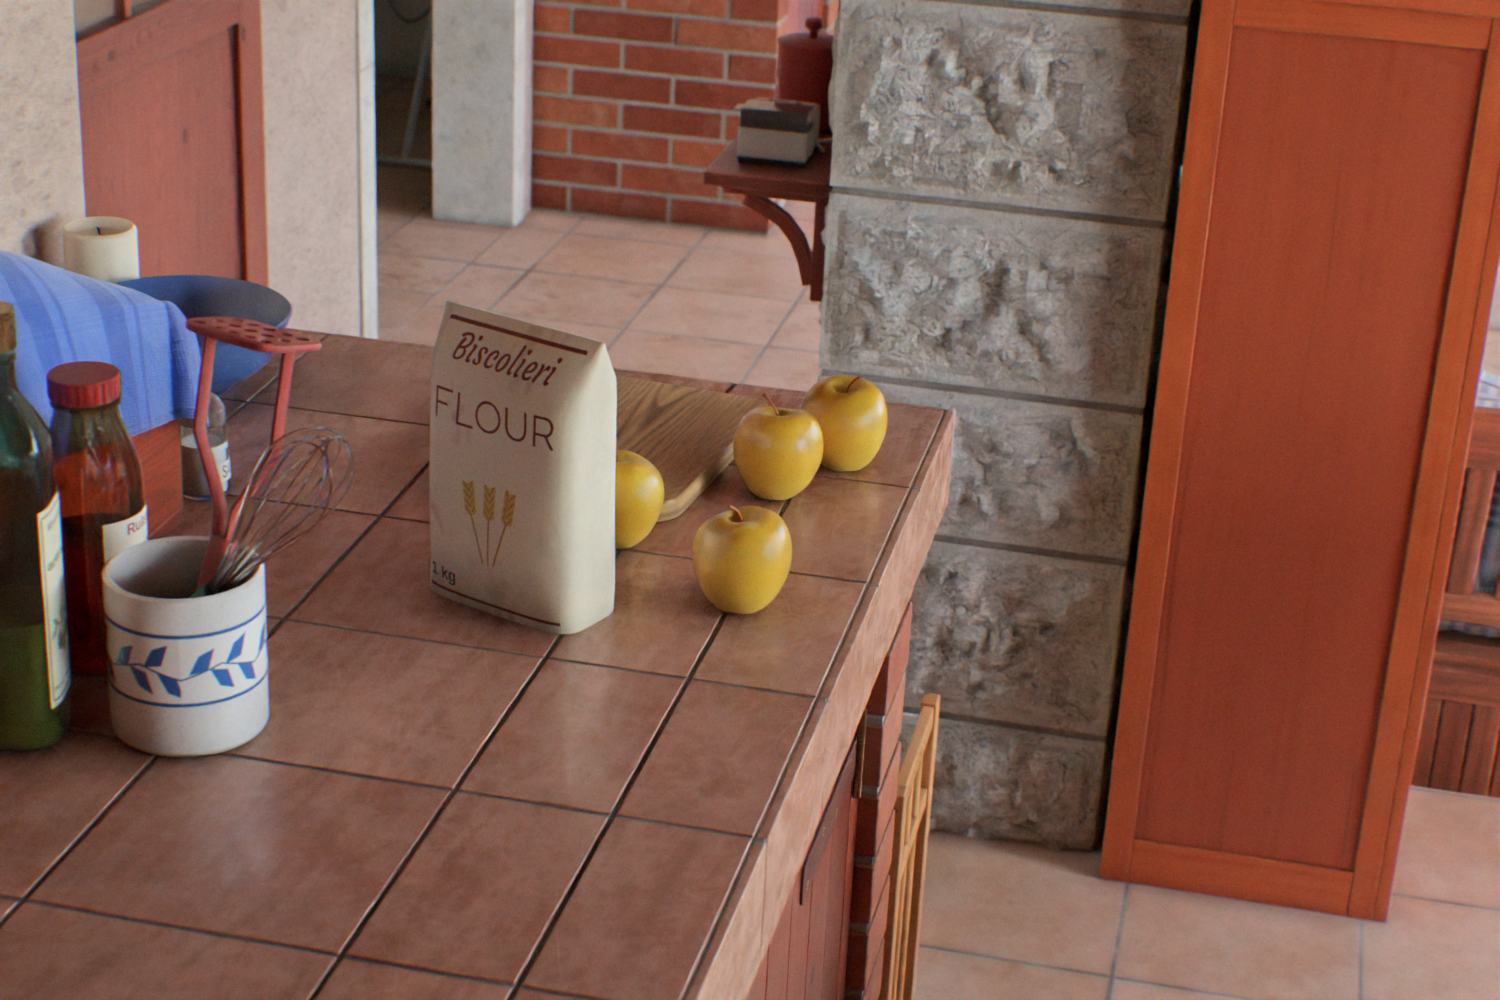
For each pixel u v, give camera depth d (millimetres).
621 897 1518
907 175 3260
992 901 3444
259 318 2311
